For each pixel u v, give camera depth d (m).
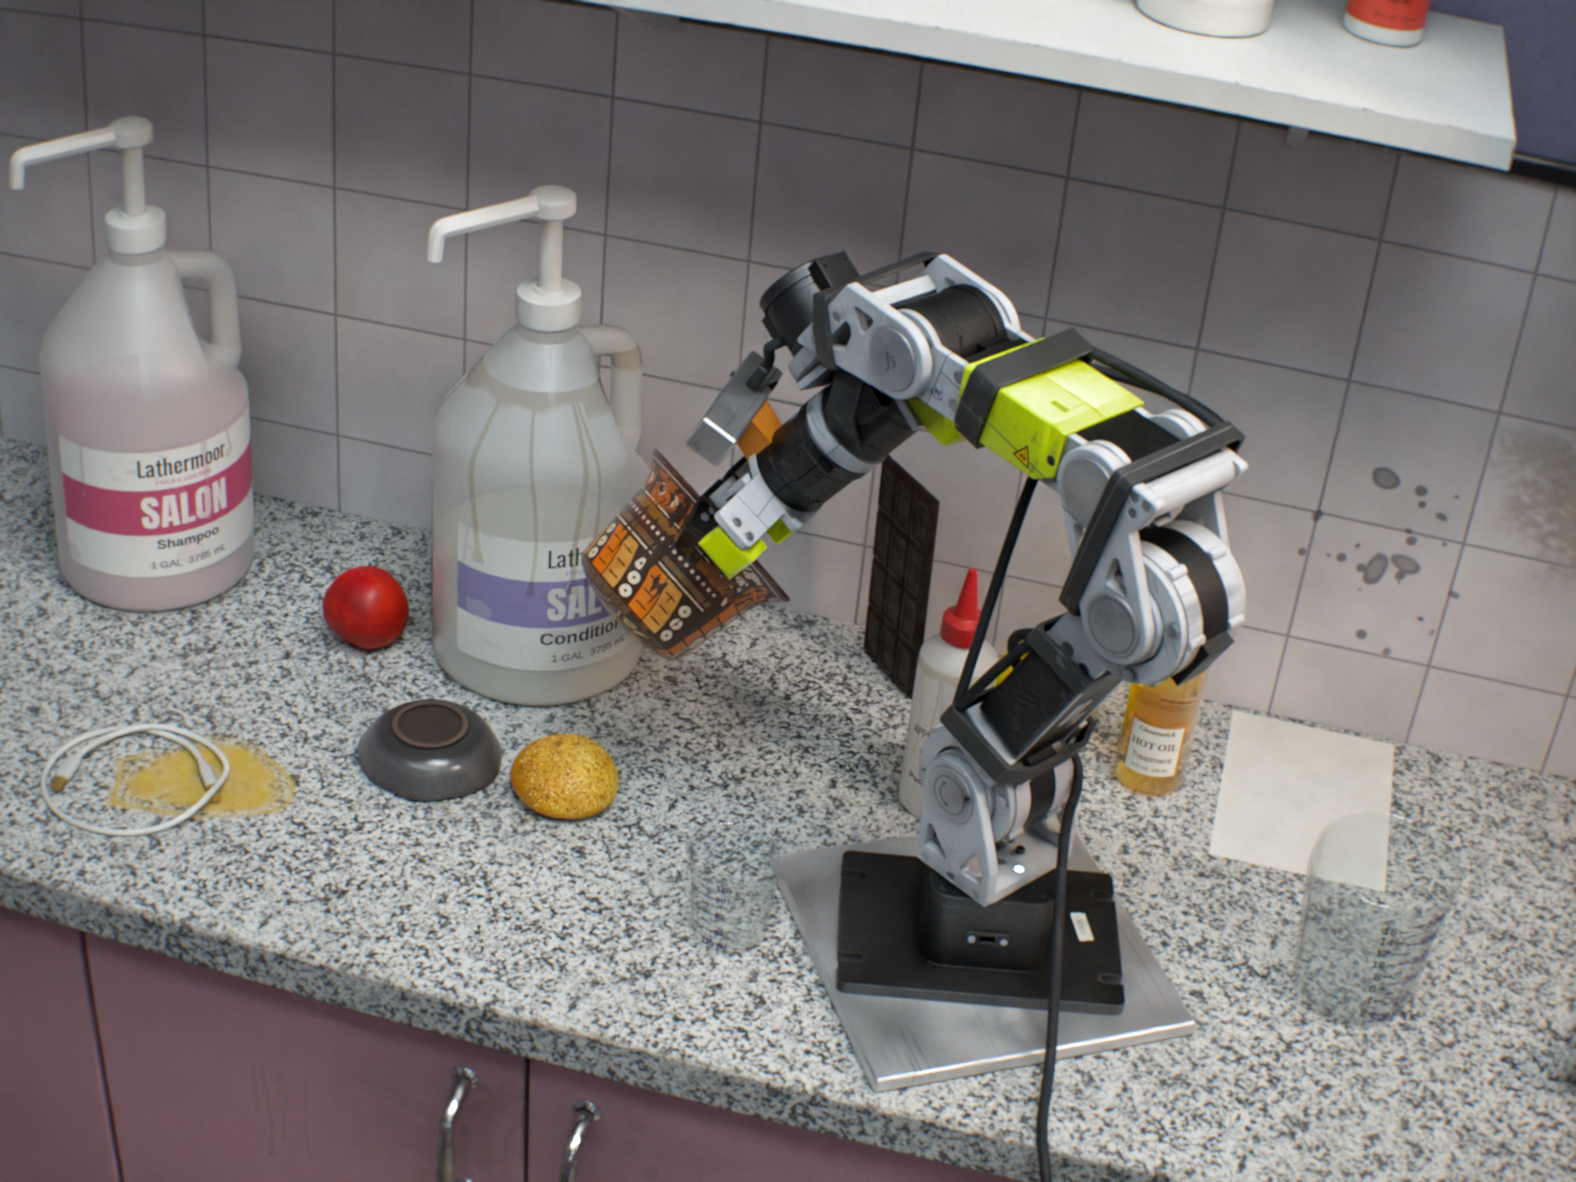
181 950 1.409
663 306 1.642
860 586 1.723
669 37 1.530
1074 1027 1.368
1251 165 1.467
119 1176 1.600
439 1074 1.433
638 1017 1.364
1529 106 1.401
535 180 1.616
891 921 1.425
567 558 1.549
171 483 1.618
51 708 1.569
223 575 1.693
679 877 1.477
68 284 1.774
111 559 1.647
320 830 1.485
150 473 1.608
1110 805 1.576
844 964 1.388
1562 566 1.554
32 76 1.680
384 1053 1.437
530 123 1.593
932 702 1.495
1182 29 1.289
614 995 1.378
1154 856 1.532
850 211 1.563
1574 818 1.600
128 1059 1.517
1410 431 1.534
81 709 1.572
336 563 1.756
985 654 1.488
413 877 1.454
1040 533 1.657
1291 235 1.485
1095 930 1.432
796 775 1.578
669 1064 1.341
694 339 1.650
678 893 1.464
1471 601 1.589
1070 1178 1.305
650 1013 1.368
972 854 1.348
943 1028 1.359
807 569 1.728
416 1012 1.378
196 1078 1.506
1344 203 1.463
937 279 1.318
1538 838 1.577
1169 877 1.514
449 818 1.508
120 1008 1.490
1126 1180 1.294
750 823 1.530
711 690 1.655
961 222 1.545
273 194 1.679
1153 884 1.507
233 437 1.646
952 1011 1.372
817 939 1.419
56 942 1.473
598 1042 1.348
